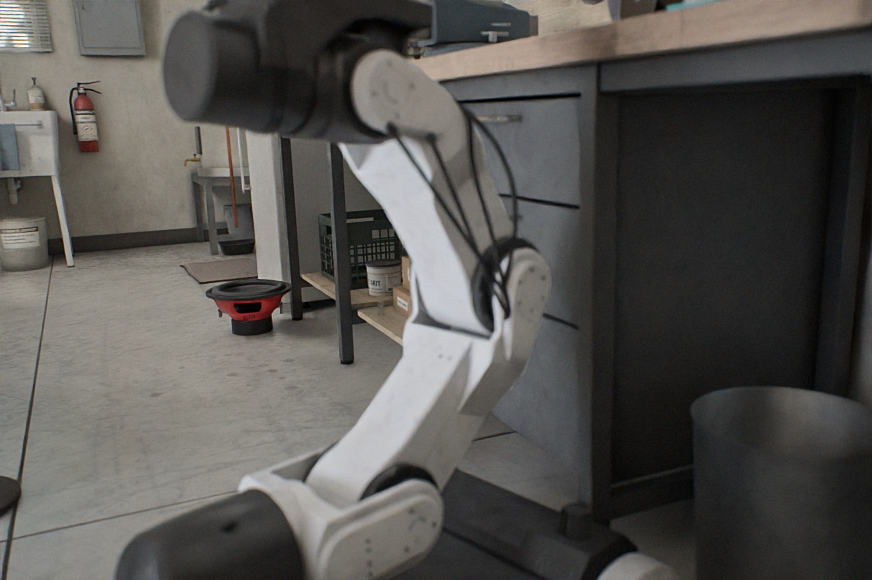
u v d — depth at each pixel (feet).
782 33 2.639
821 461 3.485
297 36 2.738
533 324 3.669
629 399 4.372
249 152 11.793
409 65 3.008
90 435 6.882
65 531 5.283
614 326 4.236
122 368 8.722
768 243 4.565
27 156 14.276
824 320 4.810
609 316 4.047
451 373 3.566
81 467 6.250
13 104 15.523
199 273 13.887
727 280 4.494
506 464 6.042
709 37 2.932
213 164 15.962
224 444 6.588
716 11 2.888
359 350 9.098
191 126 17.105
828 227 4.707
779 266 4.633
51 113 14.274
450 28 5.152
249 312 9.850
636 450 4.462
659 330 4.365
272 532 2.992
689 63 3.207
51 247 16.453
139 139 16.743
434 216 3.381
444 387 3.544
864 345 4.849
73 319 10.983
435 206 3.348
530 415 4.873
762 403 4.346
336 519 3.058
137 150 16.768
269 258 11.388
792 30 2.601
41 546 5.109
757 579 3.732
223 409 7.384
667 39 3.135
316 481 3.477
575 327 4.337
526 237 4.661
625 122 4.019
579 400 4.209
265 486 3.337
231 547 2.886
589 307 4.020
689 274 4.375
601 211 3.906
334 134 3.009
